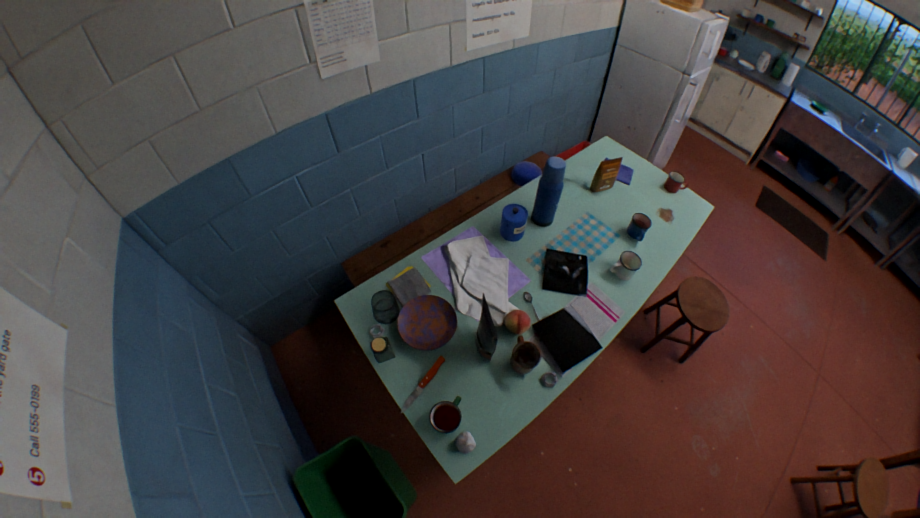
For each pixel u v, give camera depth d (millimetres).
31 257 355
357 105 1196
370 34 1037
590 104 2357
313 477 990
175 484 447
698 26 1476
